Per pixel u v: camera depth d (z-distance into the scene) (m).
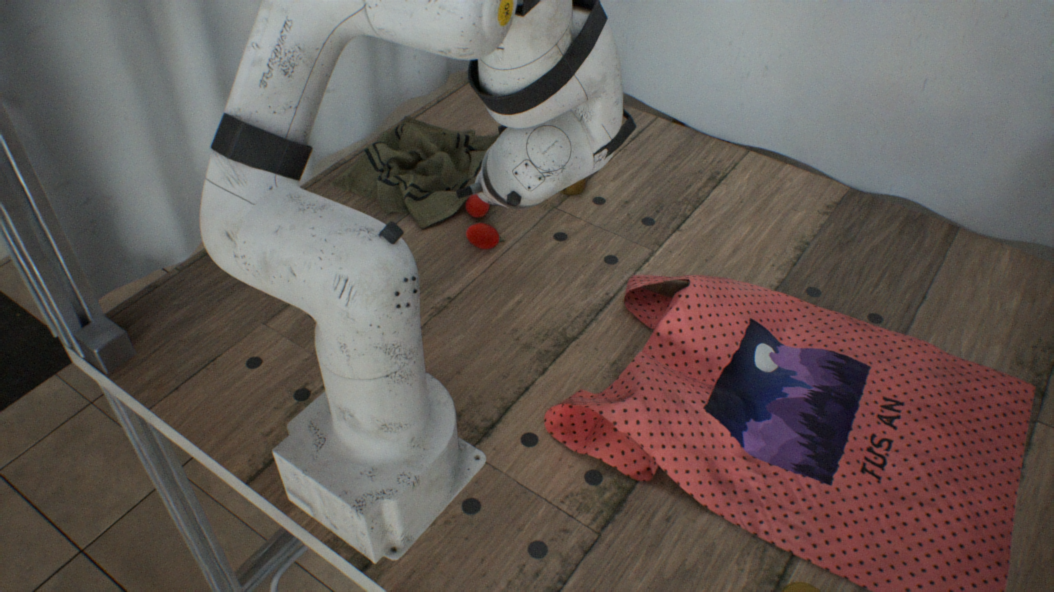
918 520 0.694
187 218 0.931
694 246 0.966
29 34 0.710
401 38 0.553
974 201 0.973
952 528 0.684
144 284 2.066
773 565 0.672
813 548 0.677
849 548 0.677
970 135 0.939
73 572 1.498
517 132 0.735
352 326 0.547
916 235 0.984
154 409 0.787
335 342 0.564
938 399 0.779
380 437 0.638
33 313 1.988
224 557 1.182
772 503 0.709
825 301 0.900
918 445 0.740
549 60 0.643
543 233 0.982
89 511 1.592
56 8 0.717
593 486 0.727
